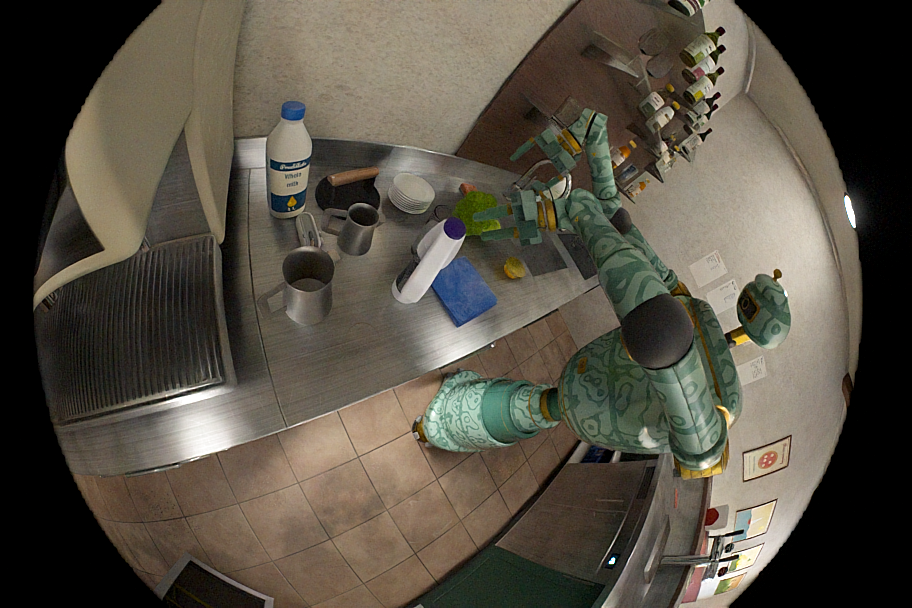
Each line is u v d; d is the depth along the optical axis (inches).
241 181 15.98
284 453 33.18
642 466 38.30
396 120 21.53
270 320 13.72
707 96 25.25
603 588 15.74
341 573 25.57
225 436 9.22
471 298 23.46
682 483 37.61
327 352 15.02
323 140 18.92
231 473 25.90
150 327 6.12
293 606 16.30
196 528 15.96
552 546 30.79
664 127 35.60
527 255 46.48
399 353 17.78
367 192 22.75
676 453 9.14
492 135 27.90
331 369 14.68
